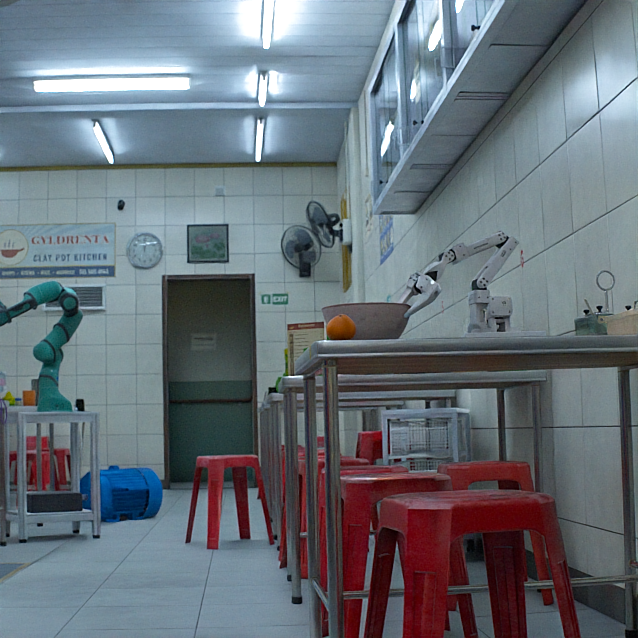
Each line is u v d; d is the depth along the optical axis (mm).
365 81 8060
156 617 3081
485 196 4271
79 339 10173
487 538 1948
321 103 8573
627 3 2625
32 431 10040
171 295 11668
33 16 6529
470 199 4550
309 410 2524
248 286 11742
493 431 4204
